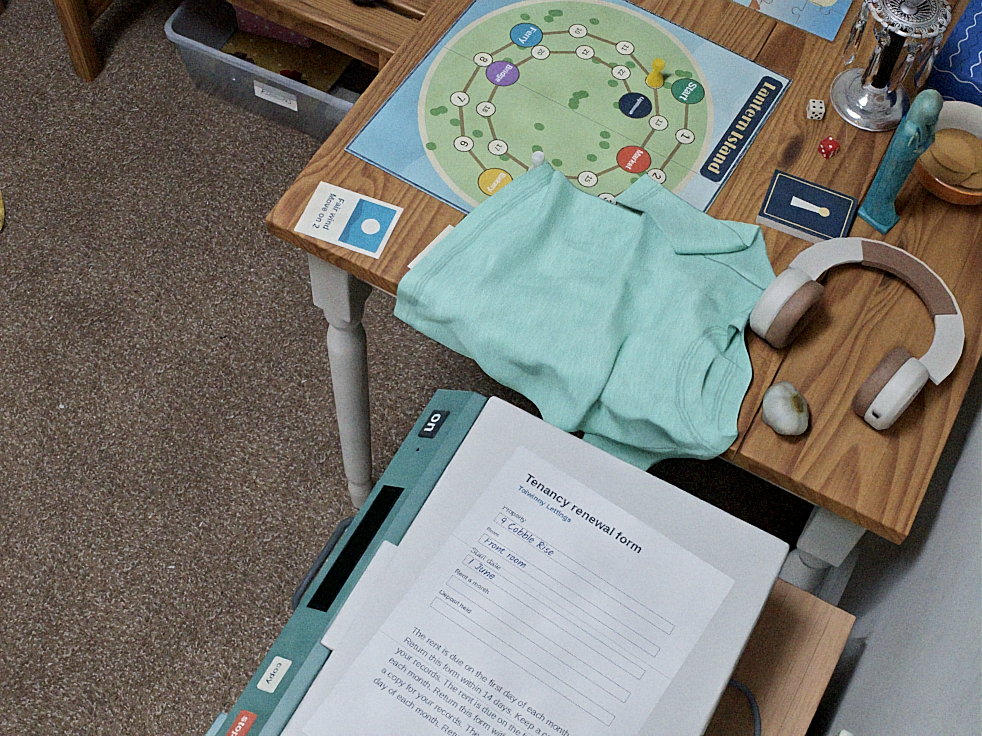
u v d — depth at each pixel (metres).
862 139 1.398
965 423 1.392
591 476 1.138
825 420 1.238
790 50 1.453
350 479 1.859
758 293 1.296
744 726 1.199
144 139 2.251
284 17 1.893
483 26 1.444
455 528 1.110
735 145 1.382
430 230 1.317
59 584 1.875
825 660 1.232
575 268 1.298
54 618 1.851
